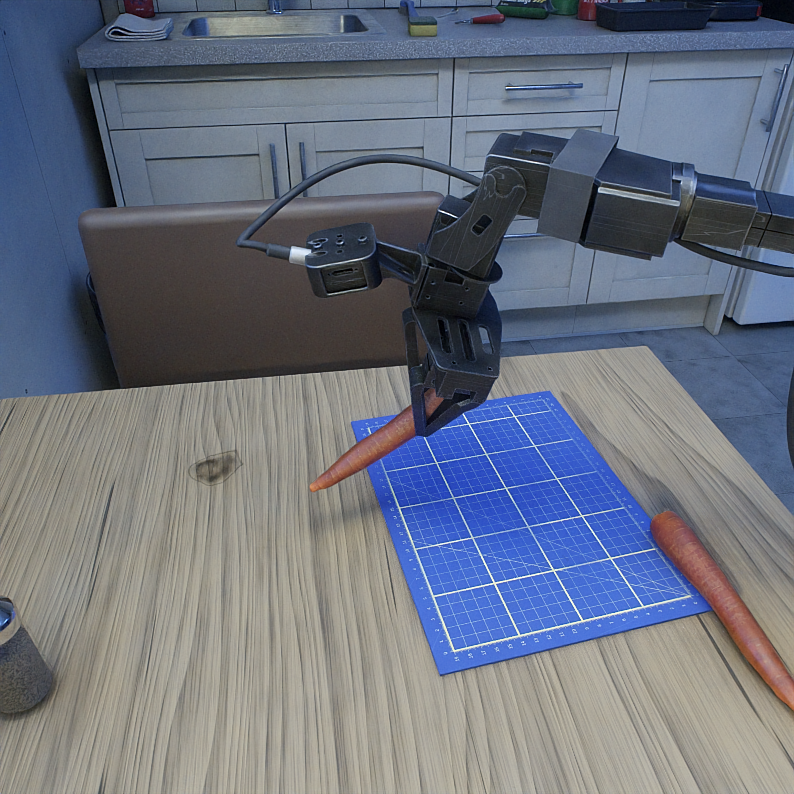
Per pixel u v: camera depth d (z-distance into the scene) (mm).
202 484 655
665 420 735
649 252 403
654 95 1890
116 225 784
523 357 837
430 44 1693
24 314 1289
